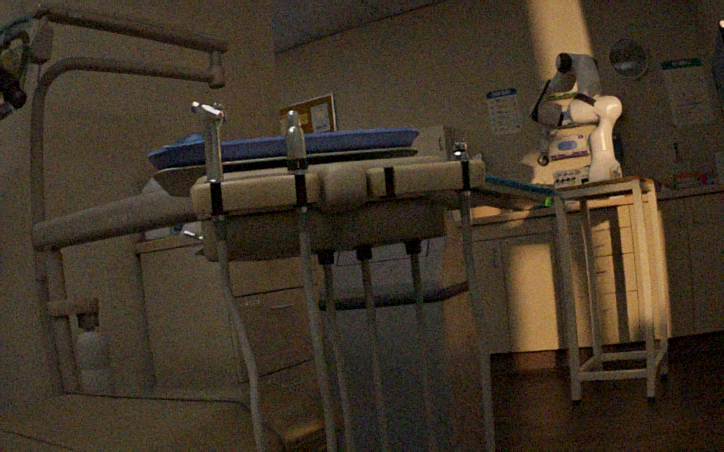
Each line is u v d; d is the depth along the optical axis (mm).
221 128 2434
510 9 3751
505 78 3792
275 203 594
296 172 601
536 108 2993
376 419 1556
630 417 2044
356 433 1580
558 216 2425
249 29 2662
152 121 2089
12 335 1464
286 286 1996
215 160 586
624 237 2958
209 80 1904
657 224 2497
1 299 1447
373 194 620
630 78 3356
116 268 1878
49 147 1665
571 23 3555
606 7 3430
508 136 3798
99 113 1864
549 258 3162
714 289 2707
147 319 1972
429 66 4049
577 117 2487
